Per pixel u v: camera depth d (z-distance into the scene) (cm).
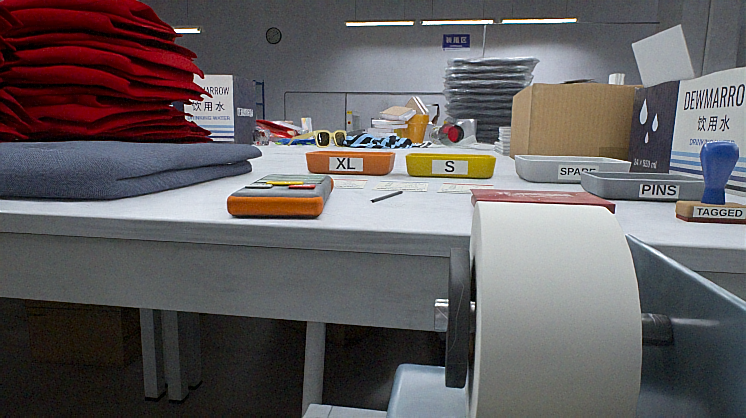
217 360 203.8
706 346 14.8
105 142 68.3
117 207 39.6
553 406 14.1
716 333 14.2
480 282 14.9
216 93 155.9
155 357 170.0
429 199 47.0
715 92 58.3
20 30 102.4
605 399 13.8
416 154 75.4
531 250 15.0
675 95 67.7
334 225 33.8
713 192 37.1
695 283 15.5
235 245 34.9
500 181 64.6
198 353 181.4
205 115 157.4
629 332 13.6
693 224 36.4
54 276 39.7
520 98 104.1
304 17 910.1
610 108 84.4
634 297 13.9
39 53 101.1
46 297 40.1
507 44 862.2
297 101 937.2
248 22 928.0
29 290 40.3
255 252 36.6
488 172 66.4
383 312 35.7
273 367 198.6
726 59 566.4
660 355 17.8
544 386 14.0
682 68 65.8
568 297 14.1
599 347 13.7
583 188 54.8
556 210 16.7
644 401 19.0
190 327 176.7
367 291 35.7
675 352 16.7
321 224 34.1
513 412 14.4
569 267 14.5
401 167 85.0
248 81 170.0
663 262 17.9
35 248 39.5
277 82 937.4
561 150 87.1
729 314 13.6
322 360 39.2
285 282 36.6
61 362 197.9
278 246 34.3
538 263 14.7
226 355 208.3
